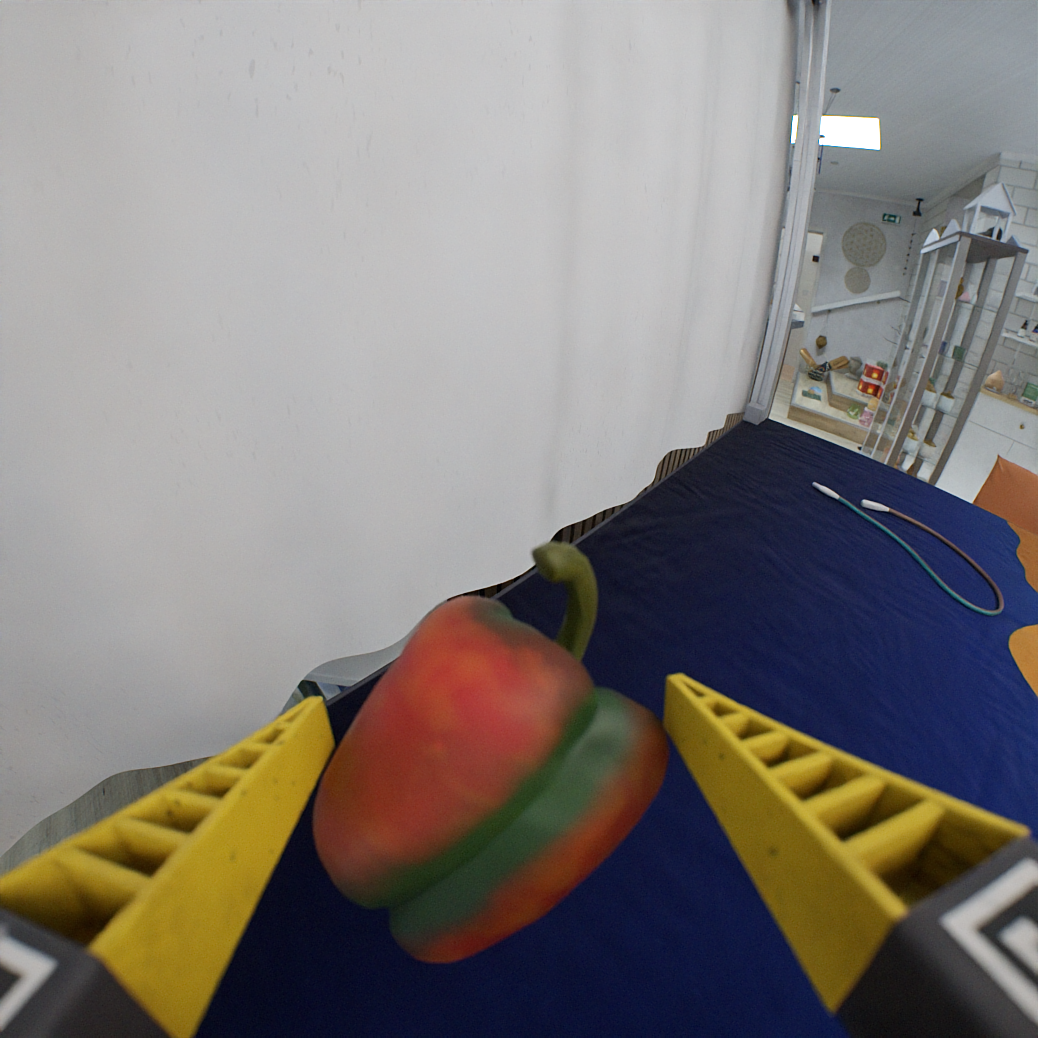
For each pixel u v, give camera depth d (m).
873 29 0.809
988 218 1.424
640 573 0.399
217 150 0.120
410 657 0.081
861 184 2.714
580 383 0.373
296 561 0.248
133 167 0.099
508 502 0.343
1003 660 0.249
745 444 0.678
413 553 0.310
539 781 0.066
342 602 0.279
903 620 0.317
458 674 0.072
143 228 0.115
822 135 1.498
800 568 0.397
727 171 0.413
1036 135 0.891
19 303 0.081
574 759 0.071
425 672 0.075
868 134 1.857
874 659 0.284
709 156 0.369
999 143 1.113
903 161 1.884
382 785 0.065
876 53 0.939
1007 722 0.198
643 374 0.417
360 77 0.132
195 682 0.190
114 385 0.125
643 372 0.416
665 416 0.500
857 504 0.511
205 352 0.162
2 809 0.122
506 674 0.072
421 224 0.203
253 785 0.054
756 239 0.544
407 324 0.228
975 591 0.336
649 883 0.171
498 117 0.187
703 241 0.450
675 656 0.312
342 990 0.119
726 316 0.538
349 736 0.080
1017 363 1.625
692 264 0.424
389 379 0.232
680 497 0.521
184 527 0.174
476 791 0.063
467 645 0.077
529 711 0.068
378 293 0.202
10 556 0.109
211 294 0.152
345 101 0.135
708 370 0.581
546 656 0.076
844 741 0.227
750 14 0.286
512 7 0.148
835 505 0.508
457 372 0.267
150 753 0.195
